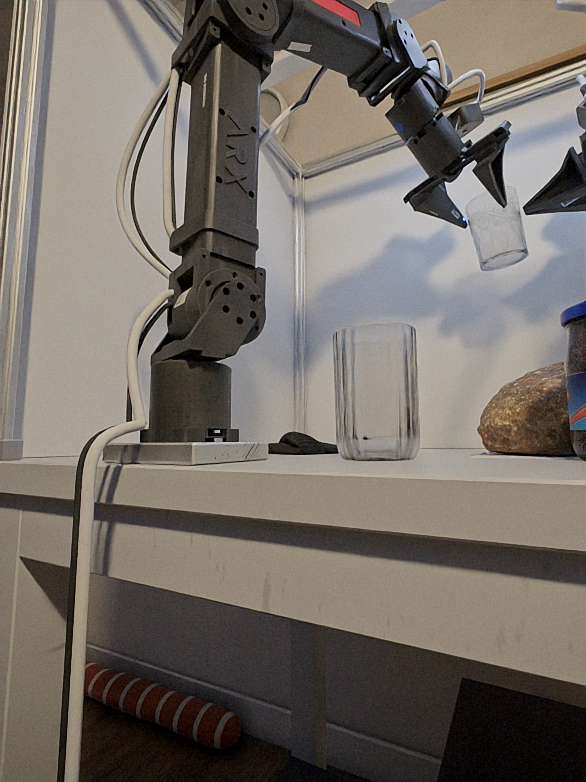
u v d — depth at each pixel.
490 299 0.727
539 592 0.159
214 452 0.270
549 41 0.989
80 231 0.458
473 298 0.740
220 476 0.226
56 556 0.302
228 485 0.222
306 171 0.924
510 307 0.710
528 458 0.320
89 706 1.263
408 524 0.175
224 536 0.232
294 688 0.761
